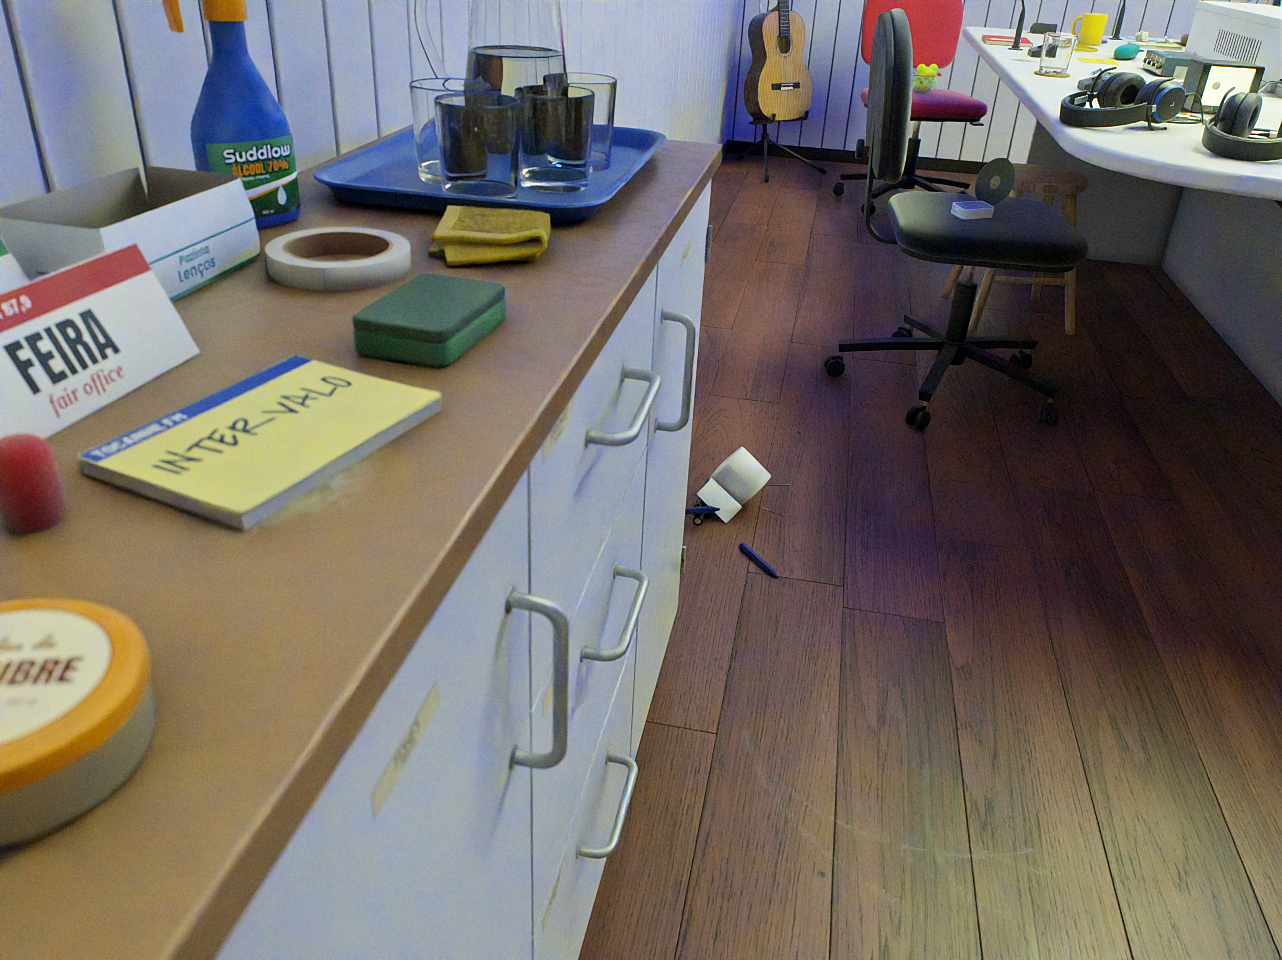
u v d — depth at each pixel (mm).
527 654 665
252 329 661
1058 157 3714
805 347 2913
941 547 1998
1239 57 2736
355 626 395
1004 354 2938
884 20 2244
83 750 297
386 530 456
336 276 728
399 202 933
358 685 369
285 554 436
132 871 291
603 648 968
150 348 588
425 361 617
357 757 404
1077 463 2347
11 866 291
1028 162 3743
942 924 1238
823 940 1210
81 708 301
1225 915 1268
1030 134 4993
